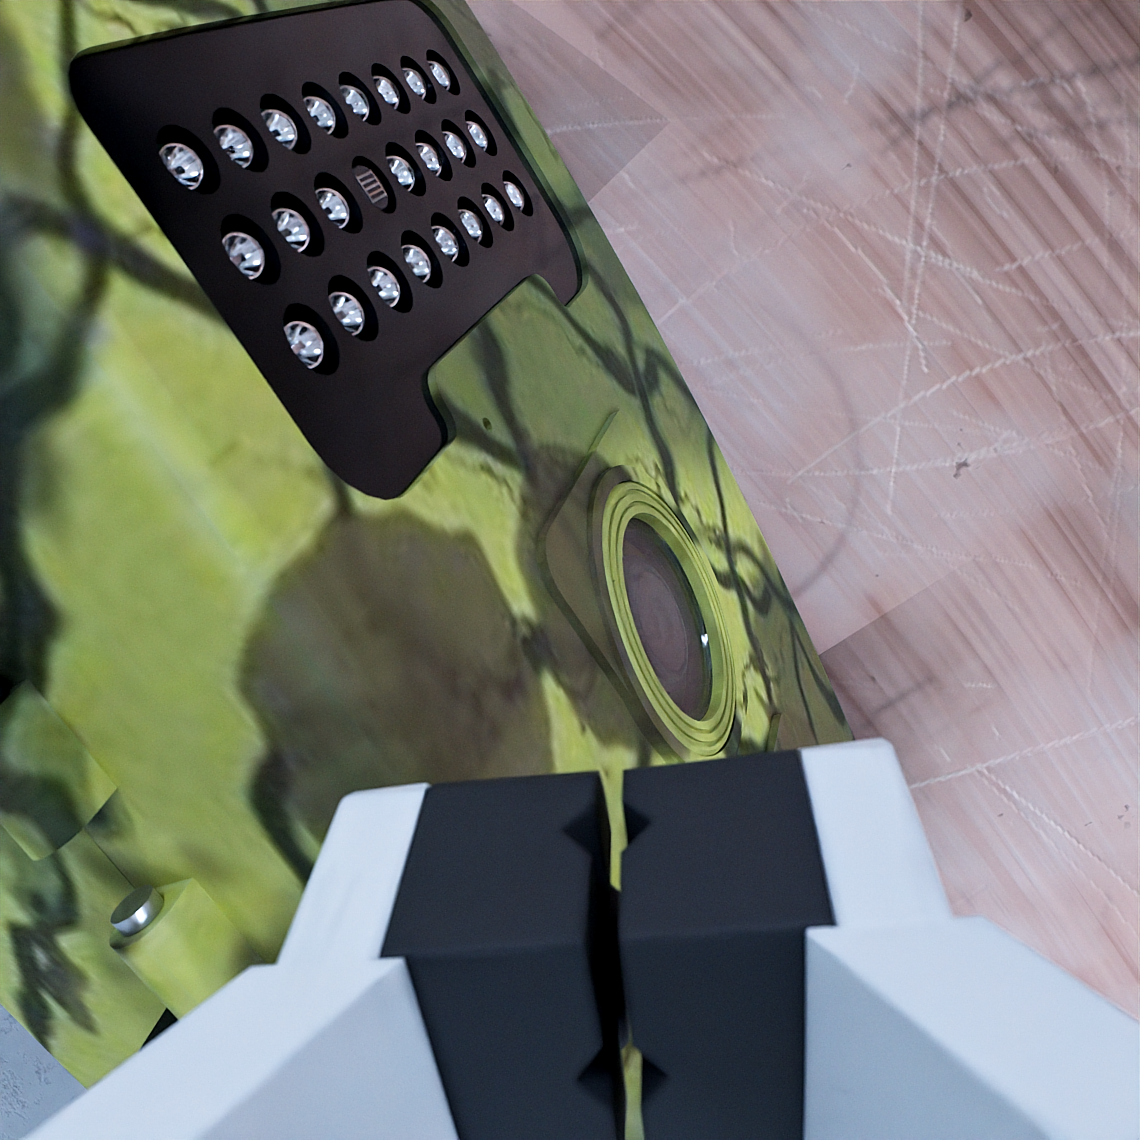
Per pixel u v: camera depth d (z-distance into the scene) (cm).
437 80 10.2
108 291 6.0
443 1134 5.5
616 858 9.3
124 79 6.5
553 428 10.1
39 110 5.7
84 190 5.9
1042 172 11.4
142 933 8.5
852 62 11.7
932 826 17.5
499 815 5.7
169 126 6.8
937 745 16.7
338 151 8.4
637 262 14.5
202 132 7.0
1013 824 16.8
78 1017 11.3
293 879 8.3
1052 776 16.0
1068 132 11.0
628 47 12.7
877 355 13.8
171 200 6.6
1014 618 14.9
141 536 6.6
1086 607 14.3
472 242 9.9
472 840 5.6
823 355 14.1
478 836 5.6
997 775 16.4
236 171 7.2
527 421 9.7
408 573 7.7
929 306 13.1
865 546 15.4
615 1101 5.6
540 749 8.6
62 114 5.9
